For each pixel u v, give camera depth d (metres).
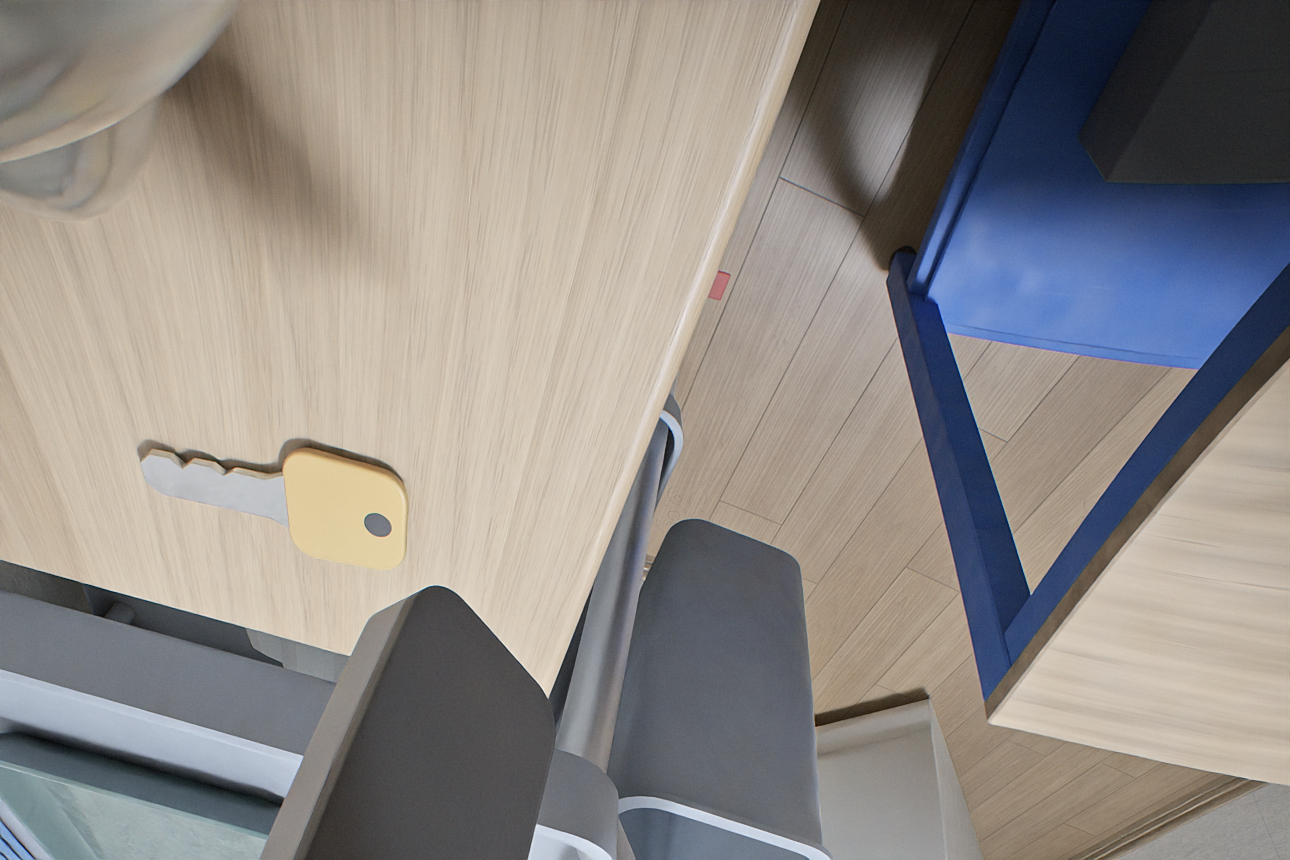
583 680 0.334
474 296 0.088
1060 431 0.800
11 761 0.315
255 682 0.276
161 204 0.084
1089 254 0.556
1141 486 0.269
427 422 0.106
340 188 0.080
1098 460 0.819
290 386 0.103
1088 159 0.514
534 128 0.072
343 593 0.141
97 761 0.328
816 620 1.145
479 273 0.086
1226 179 0.451
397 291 0.089
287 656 0.670
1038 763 1.311
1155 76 0.433
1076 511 0.880
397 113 0.073
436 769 0.061
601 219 0.078
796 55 0.066
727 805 0.382
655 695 0.413
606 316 0.088
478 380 0.099
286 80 0.073
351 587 0.139
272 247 0.086
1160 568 0.277
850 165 0.636
